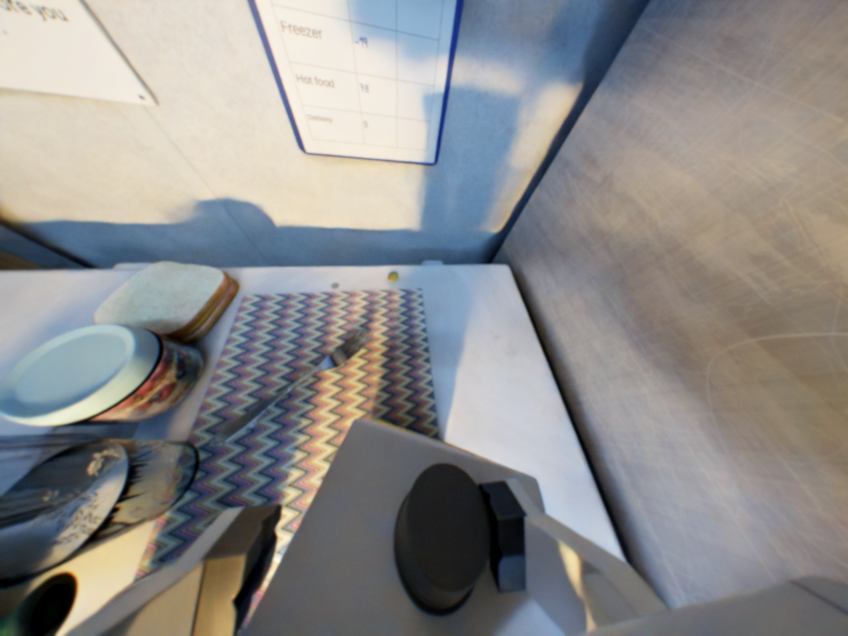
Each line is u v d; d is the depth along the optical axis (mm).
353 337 318
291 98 288
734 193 173
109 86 264
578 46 305
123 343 204
